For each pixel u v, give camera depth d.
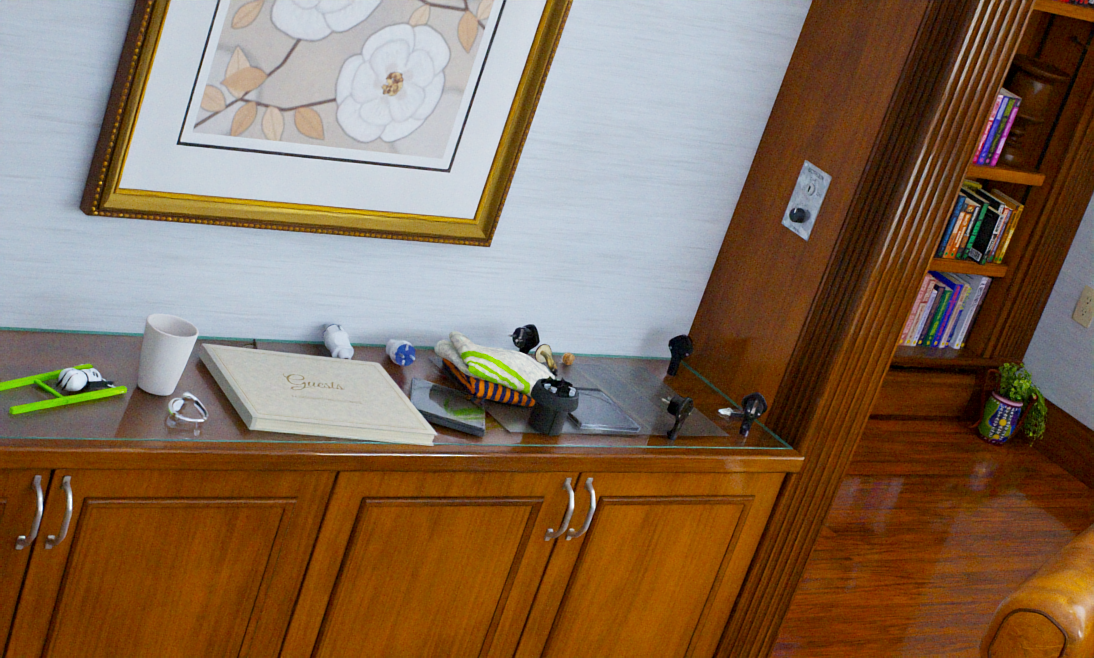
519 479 3.732
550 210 3.992
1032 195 6.823
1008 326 6.944
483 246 3.894
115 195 3.448
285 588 3.557
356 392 3.631
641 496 3.914
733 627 4.210
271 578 3.521
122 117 3.383
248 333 3.750
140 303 3.603
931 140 3.902
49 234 3.451
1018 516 6.394
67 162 3.410
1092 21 6.576
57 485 3.222
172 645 3.482
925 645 5.390
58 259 3.480
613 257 4.128
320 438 3.493
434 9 3.627
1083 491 6.767
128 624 3.413
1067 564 4.403
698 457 3.916
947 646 5.425
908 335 6.804
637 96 3.981
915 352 6.783
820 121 4.076
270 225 3.625
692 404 3.933
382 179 3.724
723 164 4.173
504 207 3.930
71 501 3.214
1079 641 4.206
